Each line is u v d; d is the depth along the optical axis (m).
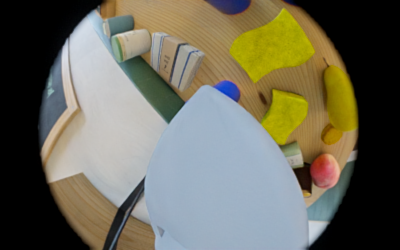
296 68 0.058
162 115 0.234
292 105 0.082
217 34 0.091
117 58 0.132
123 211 0.120
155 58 0.164
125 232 0.067
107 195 0.115
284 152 0.142
